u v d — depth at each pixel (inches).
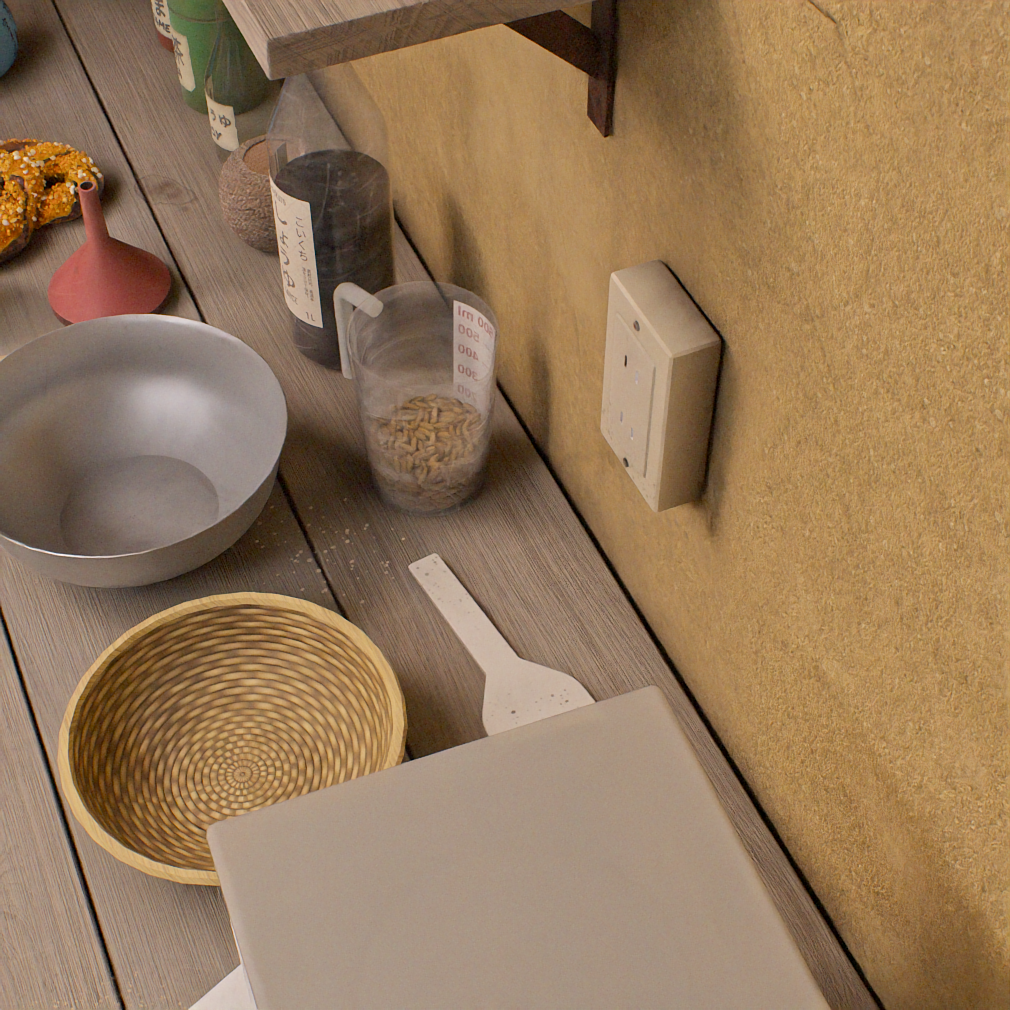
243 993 31.16
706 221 32.83
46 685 41.51
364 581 43.63
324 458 46.39
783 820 38.73
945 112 24.38
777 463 33.20
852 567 31.57
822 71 27.16
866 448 29.65
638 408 35.44
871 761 33.40
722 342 33.85
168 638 40.52
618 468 41.75
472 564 44.00
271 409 44.07
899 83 25.24
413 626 42.70
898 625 30.58
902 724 31.64
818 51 27.09
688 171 32.89
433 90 46.19
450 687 41.50
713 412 35.32
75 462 45.64
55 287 49.80
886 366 28.14
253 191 49.79
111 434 46.08
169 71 57.93
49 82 57.50
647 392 34.70
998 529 26.48
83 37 59.21
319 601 43.21
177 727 40.38
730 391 34.21
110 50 58.71
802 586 33.88
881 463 29.32
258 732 40.45
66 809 39.29
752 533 35.37
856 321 28.61
